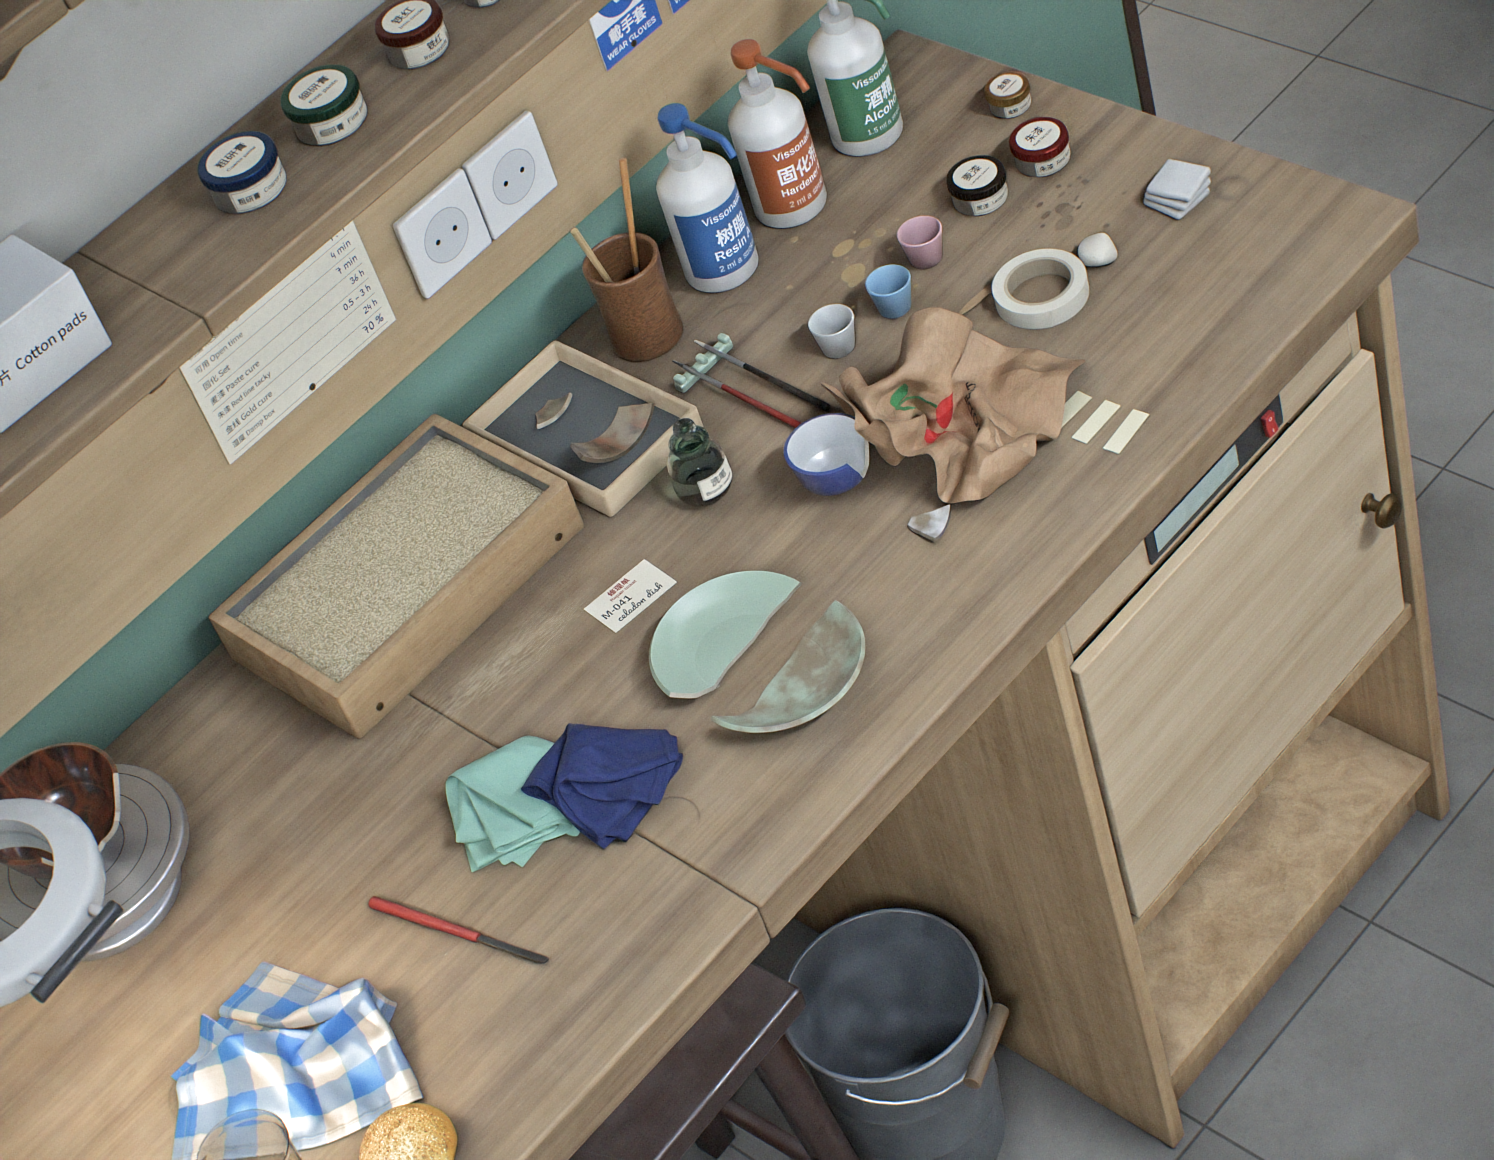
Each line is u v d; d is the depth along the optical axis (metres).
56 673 2.375
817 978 2.932
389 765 2.368
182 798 2.401
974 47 3.002
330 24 2.363
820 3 2.768
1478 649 3.280
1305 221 2.545
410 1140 2.059
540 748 2.308
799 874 2.196
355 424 2.548
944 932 2.898
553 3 2.326
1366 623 2.830
